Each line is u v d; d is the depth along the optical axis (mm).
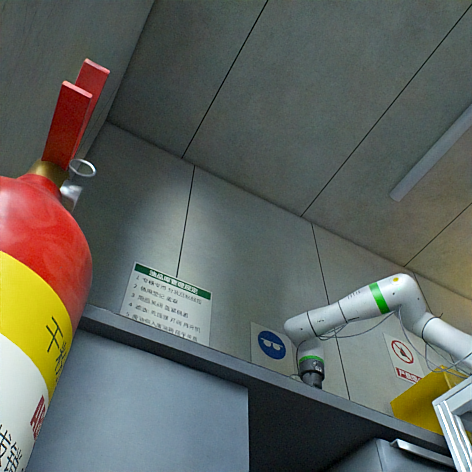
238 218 2987
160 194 2731
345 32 2673
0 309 232
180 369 1117
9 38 494
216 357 1147
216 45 2722
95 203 2378
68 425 895
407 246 3605
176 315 2101
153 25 2662
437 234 3532
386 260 3667
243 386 1179
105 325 1057
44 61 691
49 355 255
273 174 3232
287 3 2585
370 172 3216
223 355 1164
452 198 3337
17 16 488
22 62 581
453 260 3684
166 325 2030
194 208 2808
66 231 301
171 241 2468
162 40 2710
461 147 3097
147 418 986
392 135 3050
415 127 3015
